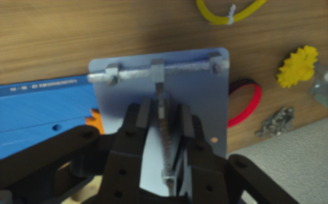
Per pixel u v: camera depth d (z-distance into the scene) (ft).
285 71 1.061
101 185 0.238
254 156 1.503
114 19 0.692
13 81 0.683
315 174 1.422
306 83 1.353
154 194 0.270
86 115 0.777
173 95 0.484
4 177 0.243
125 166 0.268
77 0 0.623
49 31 0.641
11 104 0.651
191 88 0.476
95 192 1.047
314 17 1.039
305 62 1.082
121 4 0.674
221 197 0.256
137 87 0.478
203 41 0.873
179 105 0.474
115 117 0.510
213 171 0.291
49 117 0.725
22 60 0.658
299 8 0.969
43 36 0.642
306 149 1.565
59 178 0.335
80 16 0.649
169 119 0.509
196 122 0.455
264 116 1.388
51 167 0.276
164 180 0.550
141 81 0.472
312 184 1.370
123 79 0.471
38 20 0.614
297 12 0.978
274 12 0.927
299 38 1.085
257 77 1.135
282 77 1.080
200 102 0.490
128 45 0.760
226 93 0.479
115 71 0.432
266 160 1.484
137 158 0.283
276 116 1.380
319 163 1.484
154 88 0.478
